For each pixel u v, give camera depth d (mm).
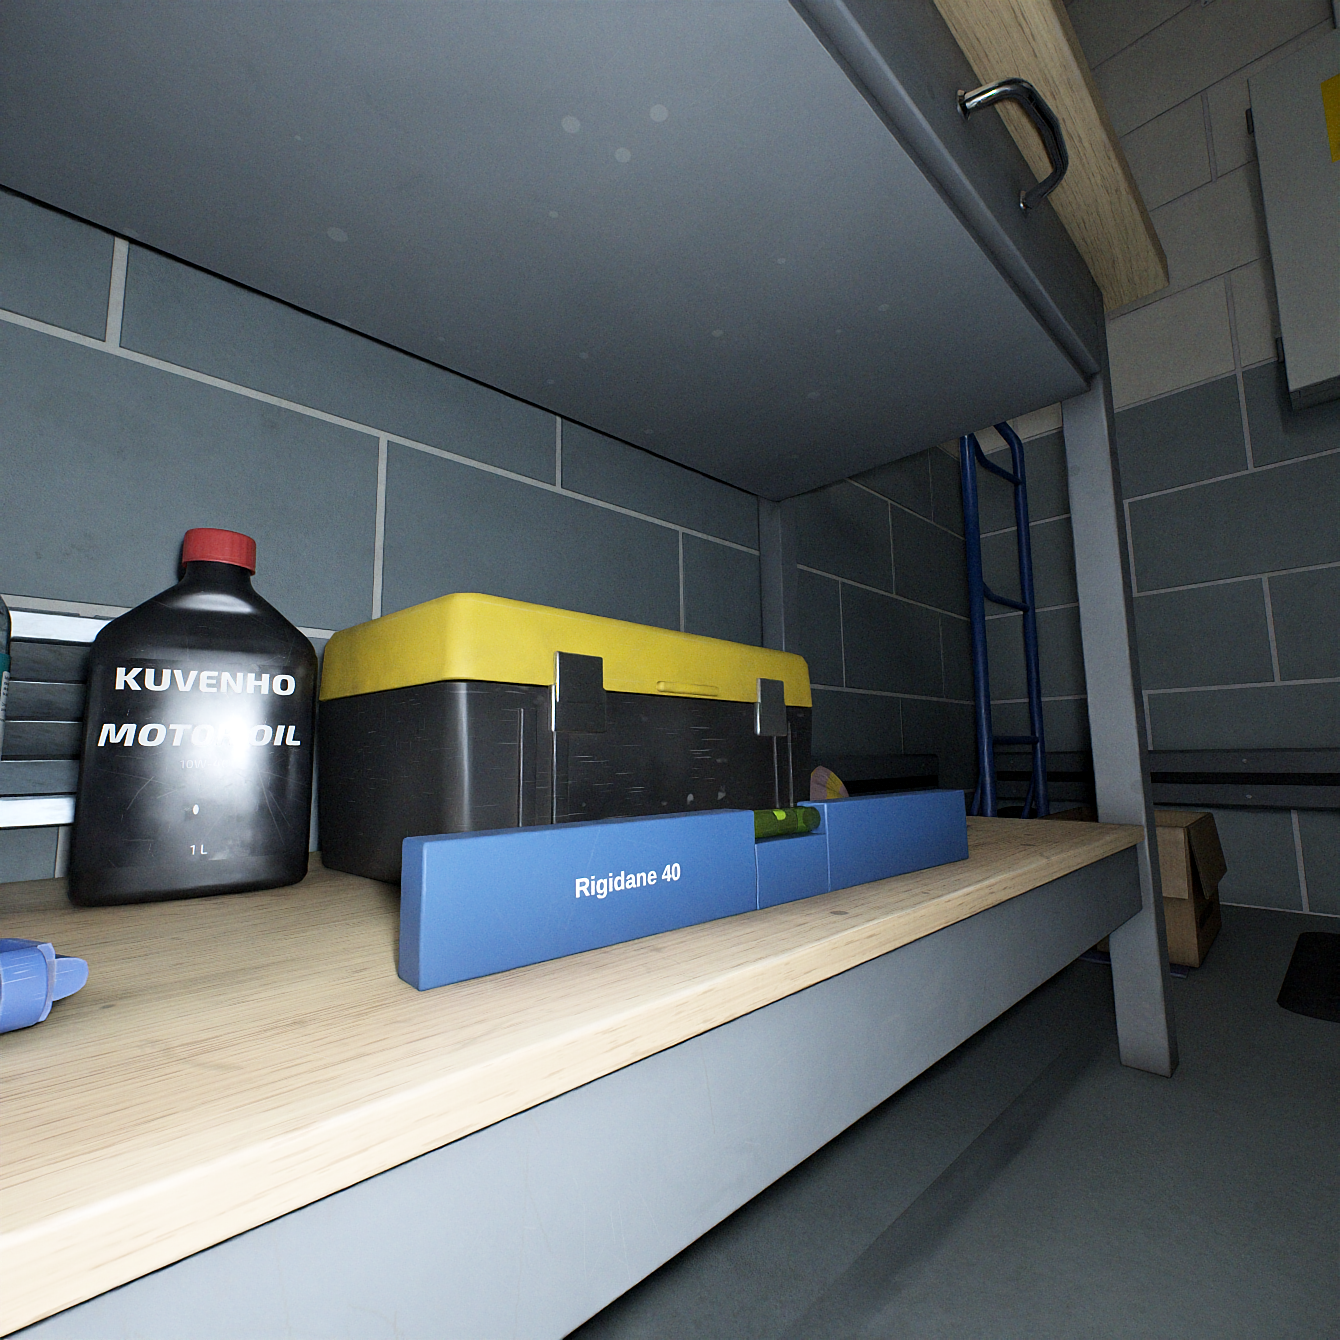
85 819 367
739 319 615
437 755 383
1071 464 758
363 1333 153
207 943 291
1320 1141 548
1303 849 1297
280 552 637
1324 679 1295
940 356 678
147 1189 124
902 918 326
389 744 423
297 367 664
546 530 854
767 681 598
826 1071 285
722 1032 244
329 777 485
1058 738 1620
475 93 402
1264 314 1399
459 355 663
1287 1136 555
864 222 505
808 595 1258
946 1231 452
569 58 383
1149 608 1506
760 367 692
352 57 381
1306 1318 379
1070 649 1616
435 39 372
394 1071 169
